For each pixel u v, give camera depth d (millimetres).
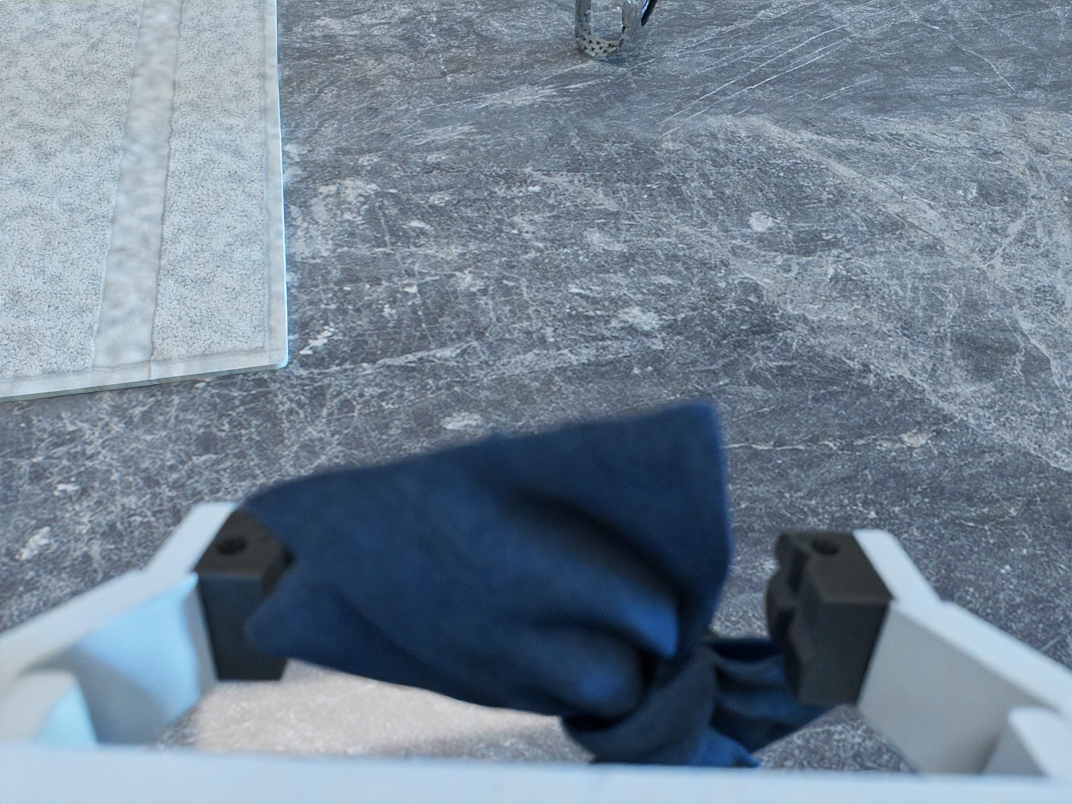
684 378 336
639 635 78
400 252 362
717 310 359
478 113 423
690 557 77
